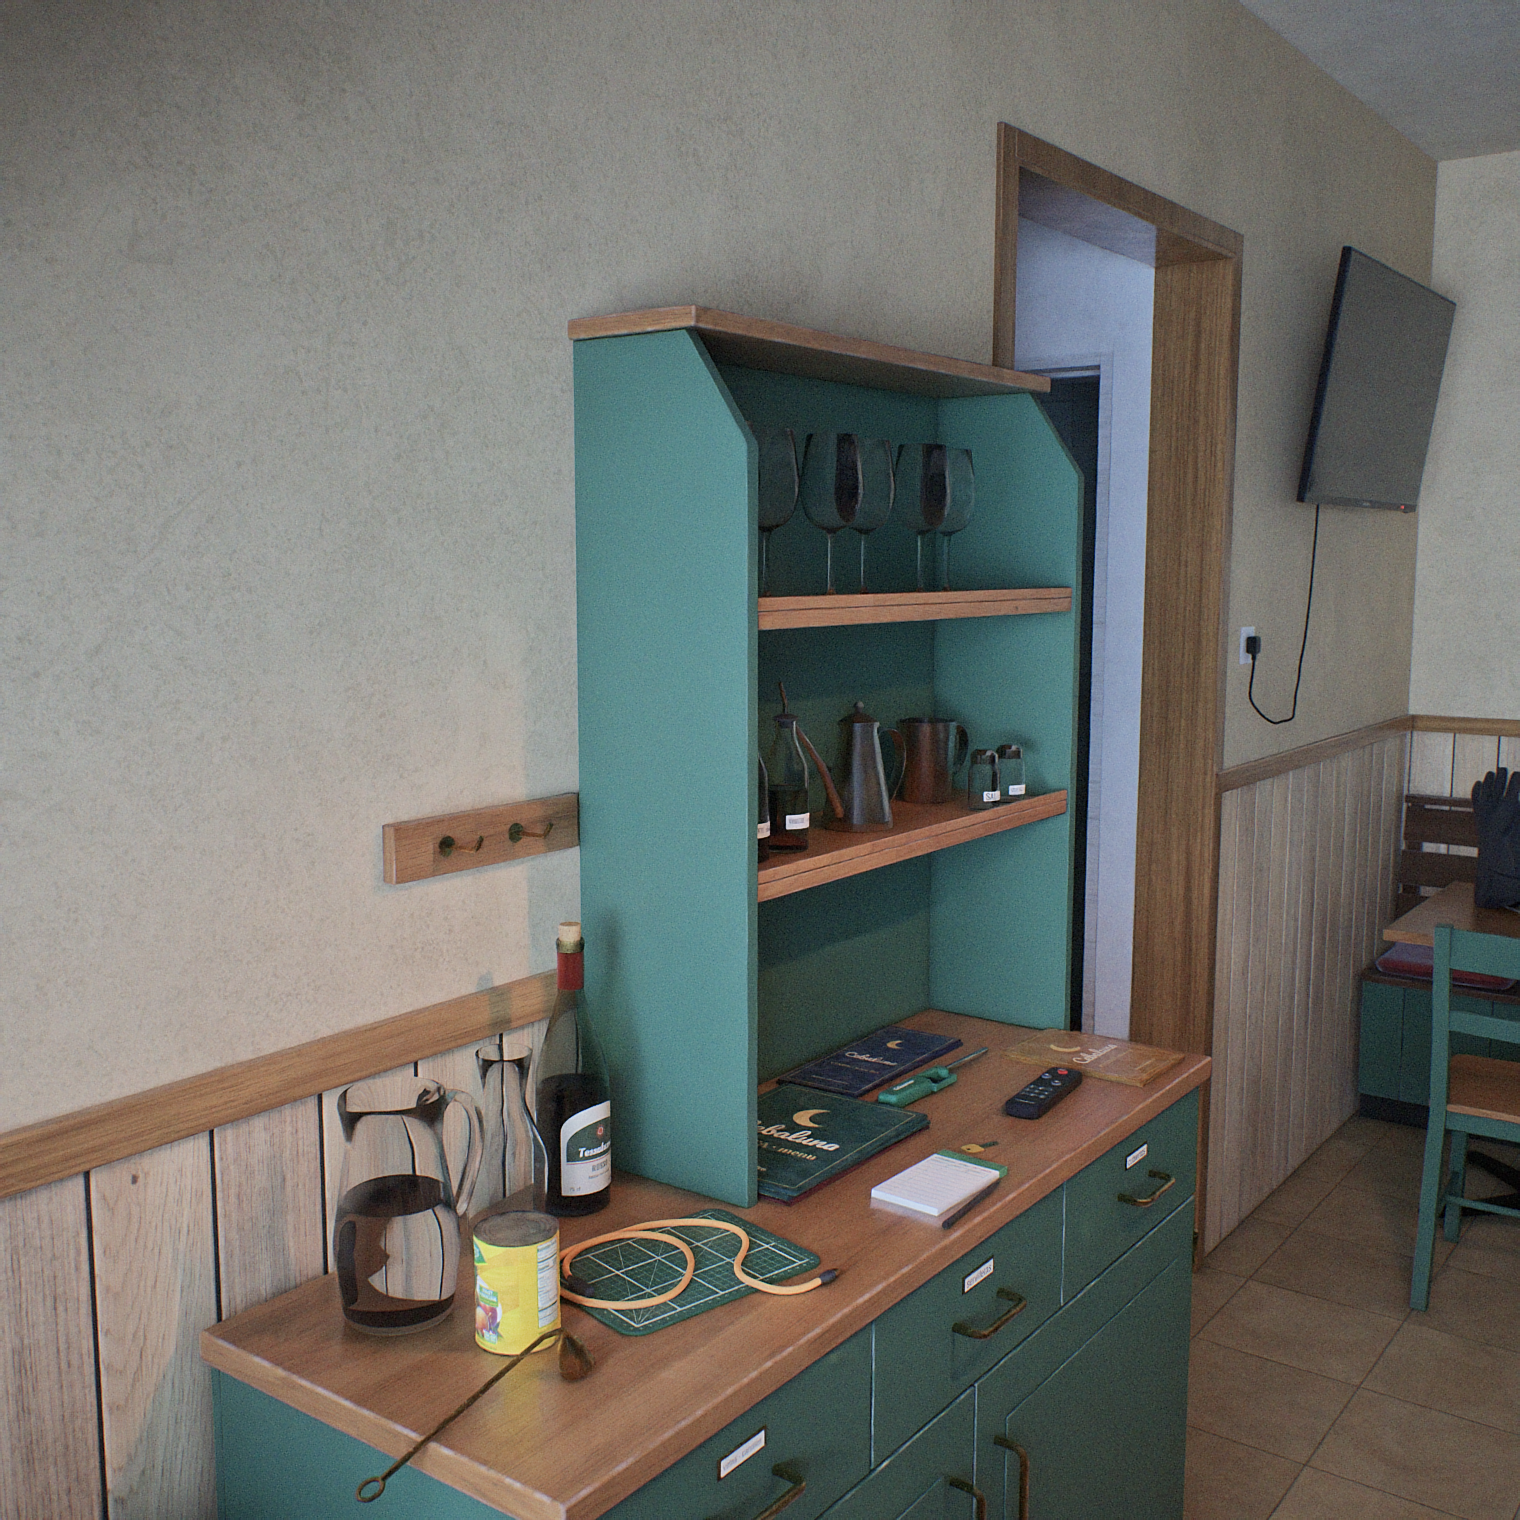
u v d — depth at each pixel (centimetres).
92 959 134.1
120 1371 139.3
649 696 170.6
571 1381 134.2
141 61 131.5
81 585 130.7
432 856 161.3
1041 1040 226.5
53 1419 134.4
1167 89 299.5
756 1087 169.4
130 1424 140.5
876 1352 154.4
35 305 125.8
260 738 146.0
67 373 128.3
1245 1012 376.7
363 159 150.4
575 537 177.9
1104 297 349.1
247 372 141.9
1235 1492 274.9
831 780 197.5
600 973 179.1
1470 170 452.2
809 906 216.2
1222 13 318.4
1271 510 364.6
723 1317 145.5
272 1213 151.3
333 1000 155.2
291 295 145.1
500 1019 171.6
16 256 124.2
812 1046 219.5
